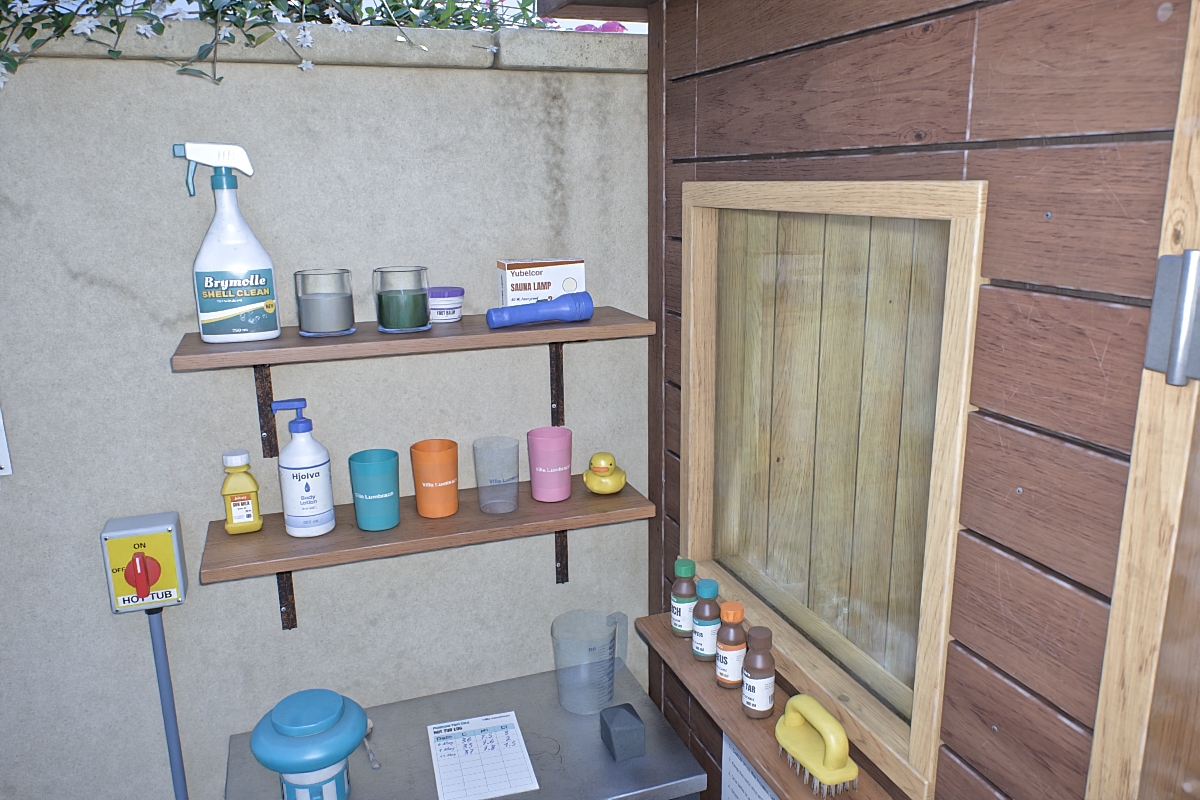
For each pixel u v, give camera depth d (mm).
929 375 1664
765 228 1478
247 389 1387
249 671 1487
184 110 1274
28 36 1119
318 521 1335
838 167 986
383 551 1313
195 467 1386
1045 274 734
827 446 1620
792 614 1283
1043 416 750
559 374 1536
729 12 1178
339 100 1341
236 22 1154
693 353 1376
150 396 1341
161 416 1353
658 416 1528
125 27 1199
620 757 1412
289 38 1270
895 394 1646
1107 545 702
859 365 1604
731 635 1200
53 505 1329
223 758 1505
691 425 1403
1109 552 701
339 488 1471
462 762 1416
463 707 1567
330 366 1422
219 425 1384
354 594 1520
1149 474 655
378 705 1576
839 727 995
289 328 1364
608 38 1425
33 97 1209
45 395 1293
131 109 1251
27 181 1227
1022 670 799
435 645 1593
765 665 1131
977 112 787
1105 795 719
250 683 1492
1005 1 761
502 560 1601
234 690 1485
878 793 1007
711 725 1452
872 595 1735
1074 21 685
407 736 1487
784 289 1516
